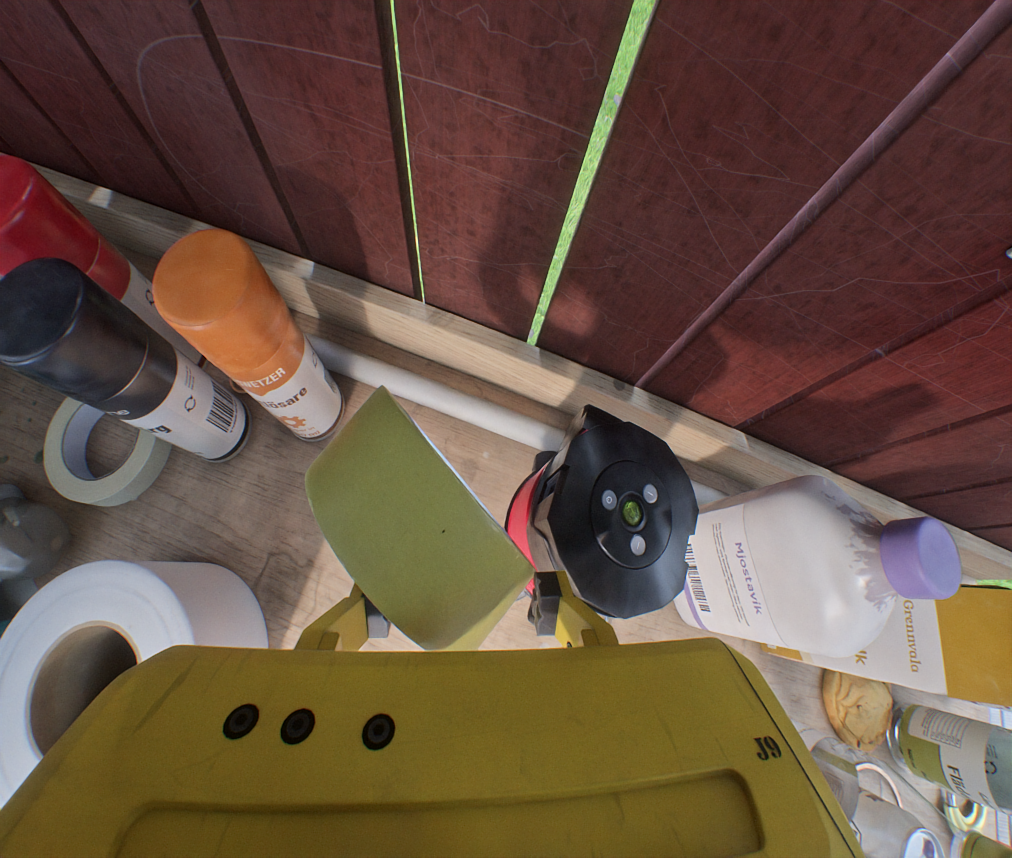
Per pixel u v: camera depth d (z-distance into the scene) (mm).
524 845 72
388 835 71
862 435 330
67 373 194
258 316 222
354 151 240
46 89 253
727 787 83
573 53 161
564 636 148
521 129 199
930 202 160
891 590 196
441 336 372
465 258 301
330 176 264
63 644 221
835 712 386
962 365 228
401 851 69
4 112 285
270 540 351
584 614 139
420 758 83
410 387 390
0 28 214
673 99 164
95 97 249
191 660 95
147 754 74
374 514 128
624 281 271
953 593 174
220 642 260
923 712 377
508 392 433
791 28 130
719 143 174
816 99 145
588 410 278
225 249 209
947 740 340
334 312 393
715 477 449
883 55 126
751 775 83
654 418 383
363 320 390
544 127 194
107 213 346
